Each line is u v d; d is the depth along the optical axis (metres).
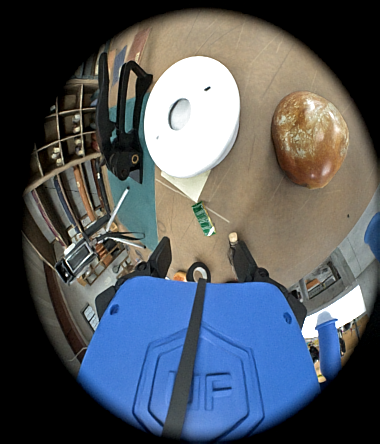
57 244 1.397
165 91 0.074
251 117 0.092
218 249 0.228
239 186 0.146
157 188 0.215
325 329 0.131
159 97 0.080
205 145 0.094
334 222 0.088
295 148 0.060
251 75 0.060
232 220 0.179
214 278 0.296
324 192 0.084
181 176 0.123
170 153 0.113
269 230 0.156
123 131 0.127
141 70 0.069
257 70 0.052
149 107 0.090
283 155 0.077
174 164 0.118
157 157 0.123
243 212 0.163
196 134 0.092
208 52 0.053
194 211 0.202
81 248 0.157
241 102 0.086
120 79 0.060
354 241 0.411
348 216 0.065
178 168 0.119
